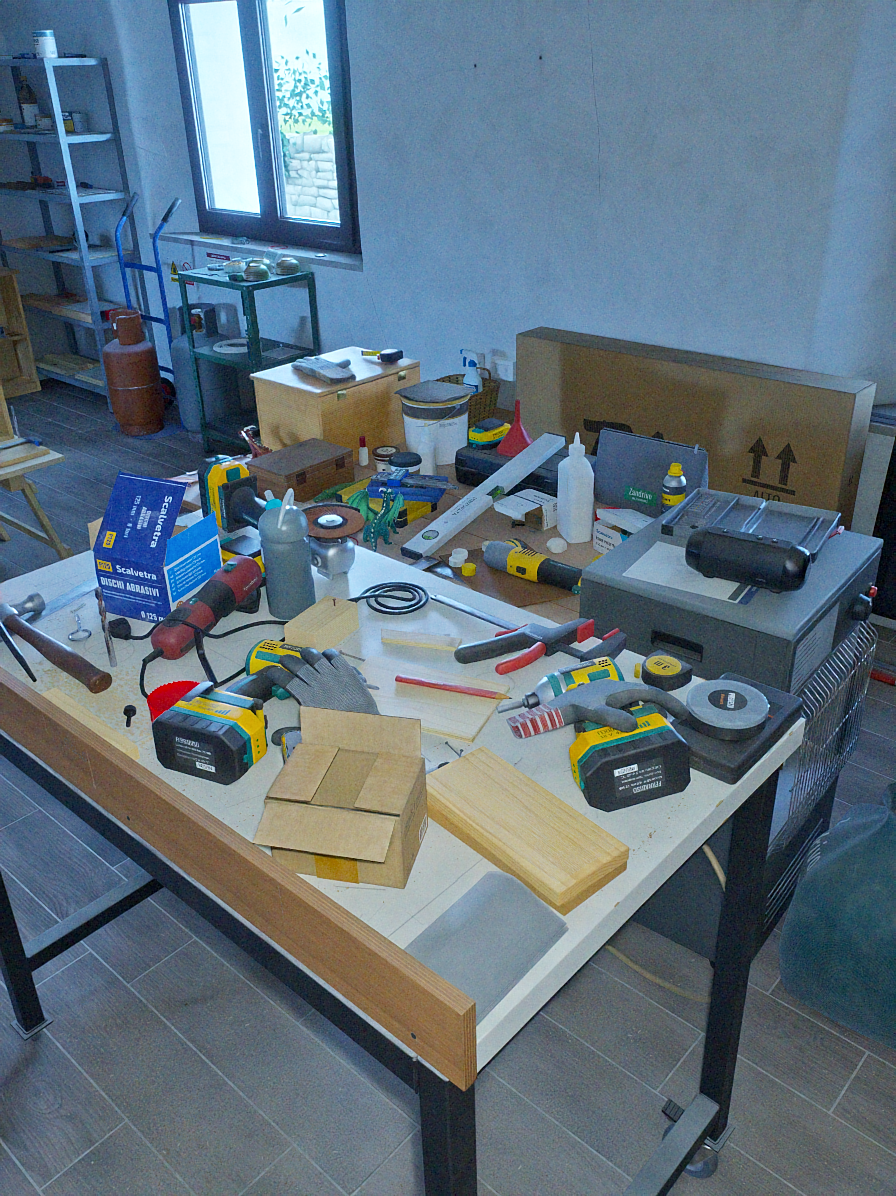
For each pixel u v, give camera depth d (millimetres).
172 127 5272
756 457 3357
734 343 3456
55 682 1479
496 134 3793
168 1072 2018
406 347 4510
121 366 5252
